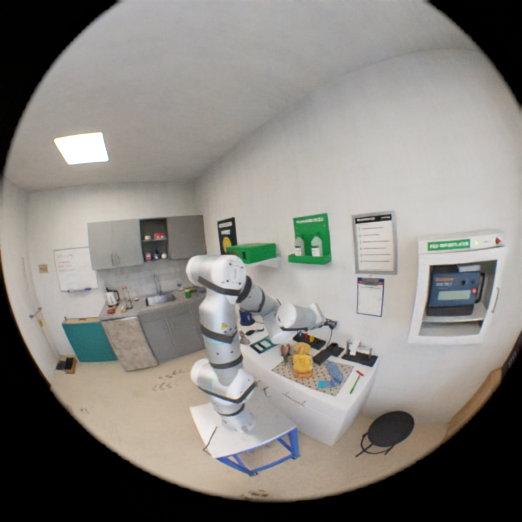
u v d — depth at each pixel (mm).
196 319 2042
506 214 226
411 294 657
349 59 610
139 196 2115
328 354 853
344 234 951
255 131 1471
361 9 202
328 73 768
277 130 1265
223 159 1954
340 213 960
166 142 1357
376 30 317
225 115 1181
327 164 988
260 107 1143
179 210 2570
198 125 1236
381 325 772
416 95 491
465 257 348
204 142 1555
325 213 1026
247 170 1597
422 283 487
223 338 377
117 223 1651
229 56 593
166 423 592
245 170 1622
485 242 279
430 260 466
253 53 597
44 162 462
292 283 1282
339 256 983
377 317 796
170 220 2185
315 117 996
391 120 648
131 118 829
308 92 983
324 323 691
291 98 1054
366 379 580
